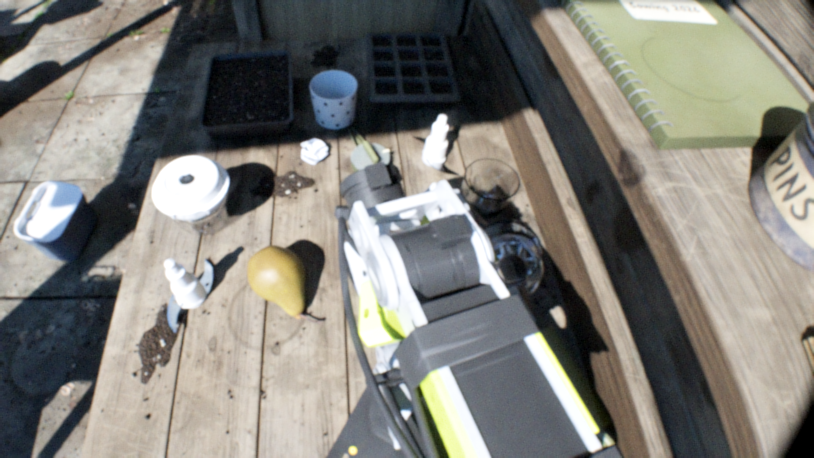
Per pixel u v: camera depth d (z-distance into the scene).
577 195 0.642
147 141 1.950
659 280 0.464
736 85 0.262
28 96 2.168
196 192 0.615
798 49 0.275
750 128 0.237
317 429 0.531
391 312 0.348
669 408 0.441
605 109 0.262
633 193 0.237
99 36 2.496
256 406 0.546
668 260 0.209
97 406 0.541
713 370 0.177
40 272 1.543
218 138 0.816
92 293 1.495
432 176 0.776
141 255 0.680
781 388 0.157
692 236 0.205
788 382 0.158
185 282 0.583
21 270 1.546
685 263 0.198
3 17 2.709
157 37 2.463
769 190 0.203
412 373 0.262
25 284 1.511
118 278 1.532
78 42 2.465
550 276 0.656
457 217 0.293
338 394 0.556
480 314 0.260
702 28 0.304
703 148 0.241
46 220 1.471
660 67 0.271
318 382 0.565
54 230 1.445
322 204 0.740
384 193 0.391
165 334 0.599
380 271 0.287
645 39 0.290
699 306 0.187
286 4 1.117
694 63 0.275
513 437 0.216
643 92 0.254
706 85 0.261
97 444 0.512
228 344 0.595
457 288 0.293
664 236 0.212
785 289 0.186
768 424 0.149
